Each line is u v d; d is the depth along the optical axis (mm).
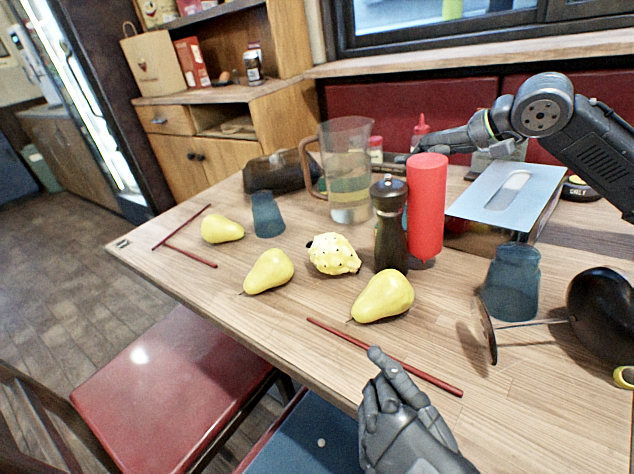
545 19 940
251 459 600
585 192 623
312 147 1576
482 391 376
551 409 348
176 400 729
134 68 1691
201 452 647
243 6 1269
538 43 887
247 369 761
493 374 390
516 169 646
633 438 315
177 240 801
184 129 1604
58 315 1804
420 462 225
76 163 2657
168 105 1584
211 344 844
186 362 811
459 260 561
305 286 578
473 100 1081
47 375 1457
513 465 314
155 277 687
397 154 923
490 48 957
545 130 433
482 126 474
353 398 397
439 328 456
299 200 859
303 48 1379
